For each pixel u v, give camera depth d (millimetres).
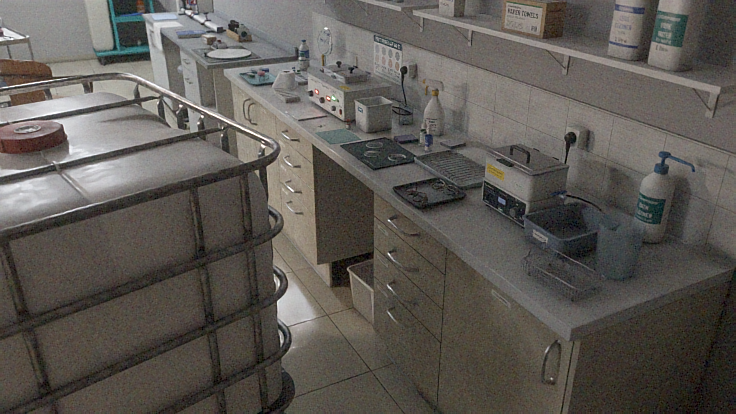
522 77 2367
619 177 2032
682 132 1806
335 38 3757
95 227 1457
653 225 1825
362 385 2580
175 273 1566
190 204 1554
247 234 1702
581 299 1567
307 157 2963
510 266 1736
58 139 1806
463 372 2055
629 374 1687
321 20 3887
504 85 2452
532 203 1884
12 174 1593
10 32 5193
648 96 1884
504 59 2438
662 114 1854
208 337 1735
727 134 1686
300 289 3231
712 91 1487
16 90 2301
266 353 1925
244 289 1777
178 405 1721
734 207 1698
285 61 4364
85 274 1449
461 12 2421
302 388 2564
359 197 3113
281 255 3549
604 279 1676
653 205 1801
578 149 2169
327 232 3105
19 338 1397
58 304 1430
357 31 3481
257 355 1878
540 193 1883
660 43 1619
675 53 1587
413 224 2156
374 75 3407
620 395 1709
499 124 2529
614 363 1629
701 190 1777
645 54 1721
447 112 2846
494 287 1796
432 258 2085
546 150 2314
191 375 1754
